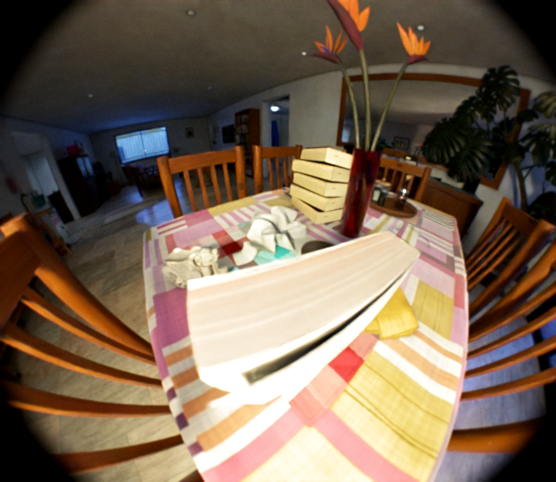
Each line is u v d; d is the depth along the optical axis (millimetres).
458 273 354
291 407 158
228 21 766
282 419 145
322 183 526
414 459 73
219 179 4298
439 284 334
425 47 236
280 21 818
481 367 196
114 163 4191
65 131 1765
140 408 155
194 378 180
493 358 521
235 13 678
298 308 65
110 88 1275
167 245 458
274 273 82
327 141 2520
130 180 4921
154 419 420
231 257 425
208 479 70
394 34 727
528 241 226
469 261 593
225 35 968
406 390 157
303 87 2321
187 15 587
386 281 76
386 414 135
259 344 51
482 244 524
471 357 254
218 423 133
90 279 1078
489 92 567
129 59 876
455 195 1126
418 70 1065
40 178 2258
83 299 200
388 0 400
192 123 5607
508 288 988
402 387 162
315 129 2582
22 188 757
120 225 2052
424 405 130
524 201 605
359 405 153
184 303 294
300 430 132
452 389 130
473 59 542
